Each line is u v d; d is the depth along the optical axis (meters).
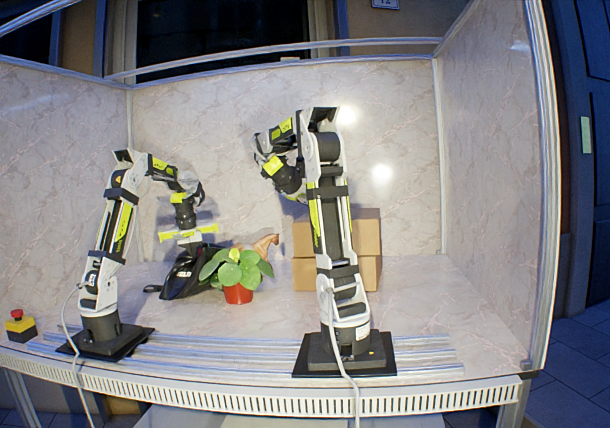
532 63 0.617
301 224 1.198
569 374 1.711
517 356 0.693
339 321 0.706
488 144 0.947
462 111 1.169
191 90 1.602
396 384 0.666
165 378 0.720
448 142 1.409
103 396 1.804
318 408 0.655
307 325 0.970
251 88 1.572
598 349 1.873
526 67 0.648
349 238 0.759
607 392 1.446
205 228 1.220
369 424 1.485
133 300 1.194
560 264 2.358
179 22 4.020
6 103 0.905
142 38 4.249
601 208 2.406
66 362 0.755
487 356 0.717
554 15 2.154
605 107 2.296
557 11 2.113
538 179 0.659
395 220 1.581
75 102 1.257
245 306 1.126
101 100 1.427
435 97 1.473
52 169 1.148
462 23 1.002
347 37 1.813
